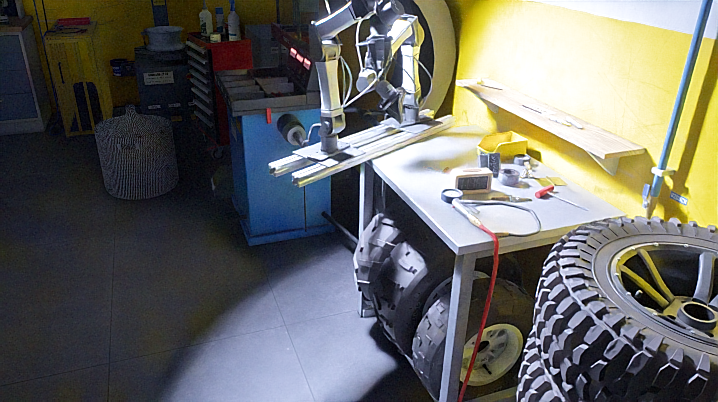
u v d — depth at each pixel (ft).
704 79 4.875
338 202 12.536
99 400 7.249
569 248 4.275
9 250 10.485
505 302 6.405
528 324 6.668
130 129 11.997
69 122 16.638
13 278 9.671
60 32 15.031
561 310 3.746
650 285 4.415
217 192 12.527
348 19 5.867
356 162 6.888
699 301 4.141
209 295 9.341
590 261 4.154
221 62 13.477
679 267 4.401
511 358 6.980
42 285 9.503
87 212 11.904
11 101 15.657
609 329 3.465
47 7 16.707
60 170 13.868
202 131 15.197
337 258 10.444
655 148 5.473
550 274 4.033
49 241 10.806
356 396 7.399
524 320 6.607
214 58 13.347
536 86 7.055
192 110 16.873
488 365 7.082
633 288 4.120
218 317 8.827
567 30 6.391
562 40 6.492
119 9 17.409
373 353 8.149
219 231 11.274
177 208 12.142
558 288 3.861
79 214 11.817
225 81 10.590
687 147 5.133
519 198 6.118
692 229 4.576
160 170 12.438
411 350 7.243
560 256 4.226
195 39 13.872
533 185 6.449
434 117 9.786
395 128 7.991
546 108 6.730
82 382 7.526
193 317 8.815
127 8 17.476
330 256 10.502
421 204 5.962
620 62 5.732
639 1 5.401
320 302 9.224
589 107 6.238
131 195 12.365
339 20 5.964
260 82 10.816
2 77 15.329
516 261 7.303
